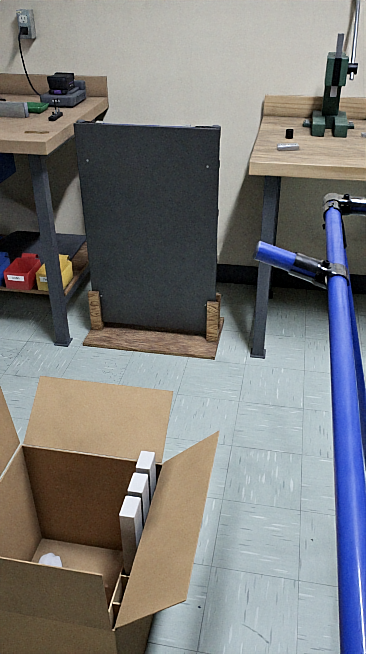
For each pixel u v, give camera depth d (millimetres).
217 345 2381
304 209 2589
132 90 2450
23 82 2490
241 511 1699
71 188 2746
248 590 1490
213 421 2023
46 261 2209
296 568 1542
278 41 2248
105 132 2020
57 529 1585
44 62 2455
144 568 1102
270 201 1979
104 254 2291
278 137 2100
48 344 2425
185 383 2201
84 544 1599
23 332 2503
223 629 1406
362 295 2745
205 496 1125
